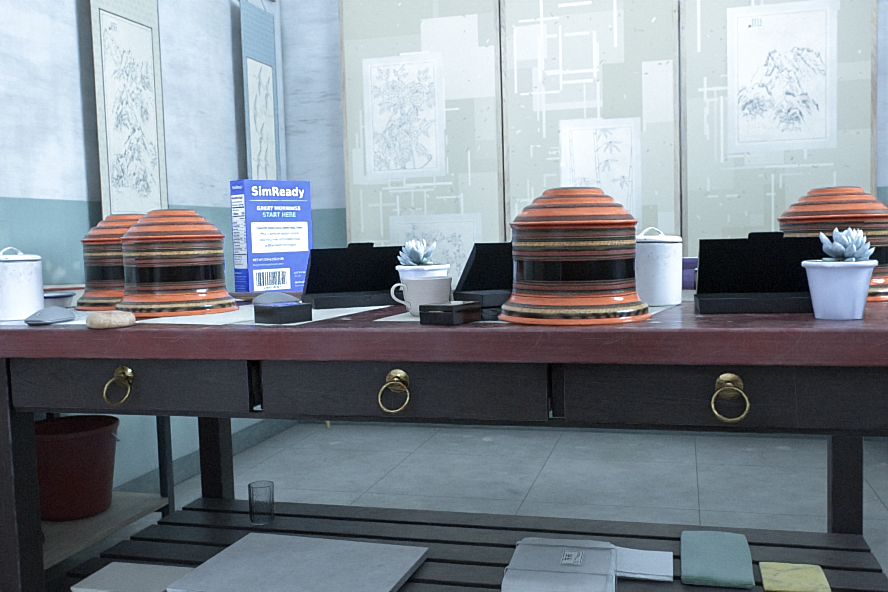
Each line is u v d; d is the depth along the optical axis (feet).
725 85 12.392
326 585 5.851
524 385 4.687
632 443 12.675
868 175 11.999
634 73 12.706
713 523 9.149
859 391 4.251
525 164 13.228
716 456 11.818
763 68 12.237
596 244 4.559
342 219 14.267
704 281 5.324
